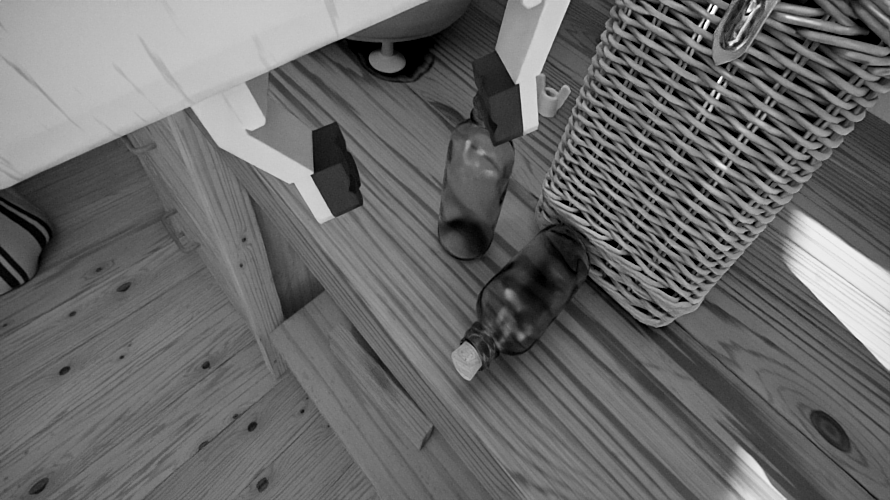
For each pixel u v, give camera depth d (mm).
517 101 119
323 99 339
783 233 347
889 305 320
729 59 175
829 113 167
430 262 270
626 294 257
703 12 178
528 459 214
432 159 322
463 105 366
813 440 248
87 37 74
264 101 103
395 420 911
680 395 248
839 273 331
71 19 72
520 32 112
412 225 284
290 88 340
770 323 291
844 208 379
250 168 295
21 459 929
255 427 1047
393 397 888
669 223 221
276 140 109
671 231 219
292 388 1114
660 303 241
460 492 869
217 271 989
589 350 254
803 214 364
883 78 154
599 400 238
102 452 963
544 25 105
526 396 232
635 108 211
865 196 395
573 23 487
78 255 1212
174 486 952
